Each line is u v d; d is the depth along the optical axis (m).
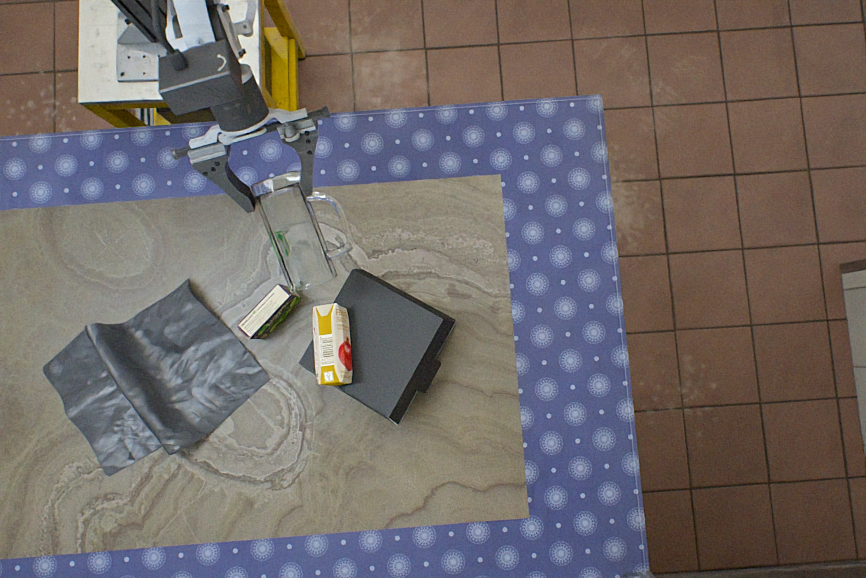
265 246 1.018
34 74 1.814
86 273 1.013
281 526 0.976
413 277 1.015
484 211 1.026
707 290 1.762
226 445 0.988
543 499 0.985
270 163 1.034
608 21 1.837
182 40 0.632
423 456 0.988
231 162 1.034
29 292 1.010
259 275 1.014
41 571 0.971
